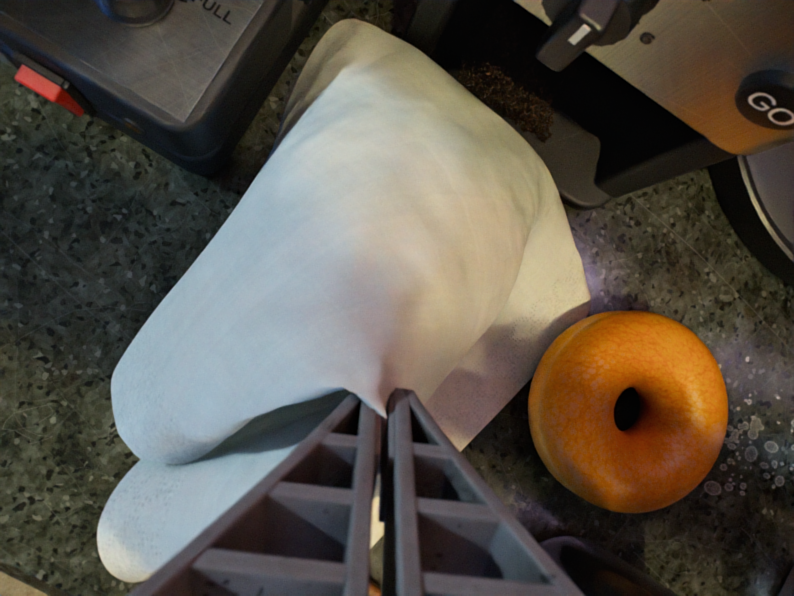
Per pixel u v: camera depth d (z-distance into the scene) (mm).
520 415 293
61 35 192
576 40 137
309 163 188
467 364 287
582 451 255
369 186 171
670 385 268
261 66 228
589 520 299
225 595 73
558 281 289
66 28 193
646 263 307
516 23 279
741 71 153
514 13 270
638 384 271
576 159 284
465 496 97
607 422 259
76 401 257
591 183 285
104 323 259
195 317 169
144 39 197
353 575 74
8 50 222
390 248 153
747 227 306
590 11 131
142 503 164
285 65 262
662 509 307
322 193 175
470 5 275
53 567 254
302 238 161
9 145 253
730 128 176
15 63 232
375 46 235
